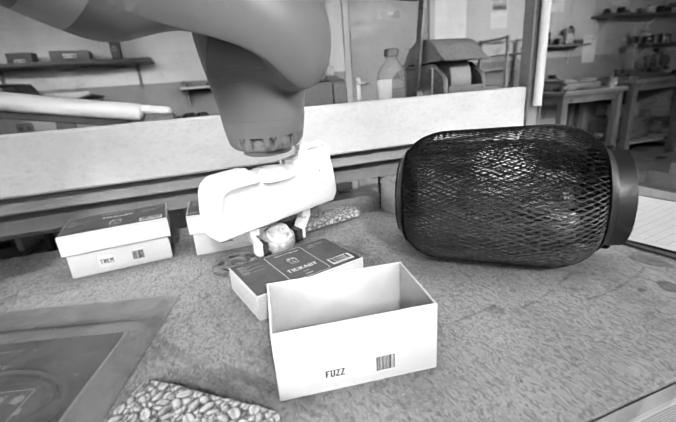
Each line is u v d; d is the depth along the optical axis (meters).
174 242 0.614
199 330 0.377
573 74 4.502
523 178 0.374
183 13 0.306
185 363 0.332
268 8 0.336
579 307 0.367
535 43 0.886
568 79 4.201
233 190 0.445
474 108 0.882
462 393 0.278
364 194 3.717
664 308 0.356
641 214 0.571
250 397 0.289
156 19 0.302
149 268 0.526
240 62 0.387
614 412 0.253
